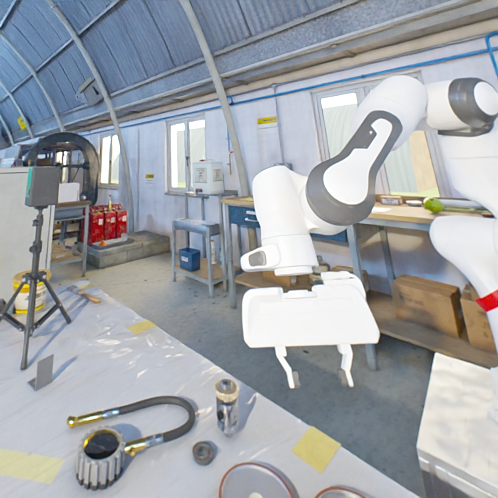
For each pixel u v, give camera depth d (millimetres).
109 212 4135
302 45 2652
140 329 824
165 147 4718
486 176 637
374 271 2395
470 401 654
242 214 2606
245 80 3554
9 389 609
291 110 3164
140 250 3963
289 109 3183
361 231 2112
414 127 608
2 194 1830
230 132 3258
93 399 579
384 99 625
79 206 3471
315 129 2952
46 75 6682
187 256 3078
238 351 1944
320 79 2977
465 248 659
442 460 529
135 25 4098
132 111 5344
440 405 645
